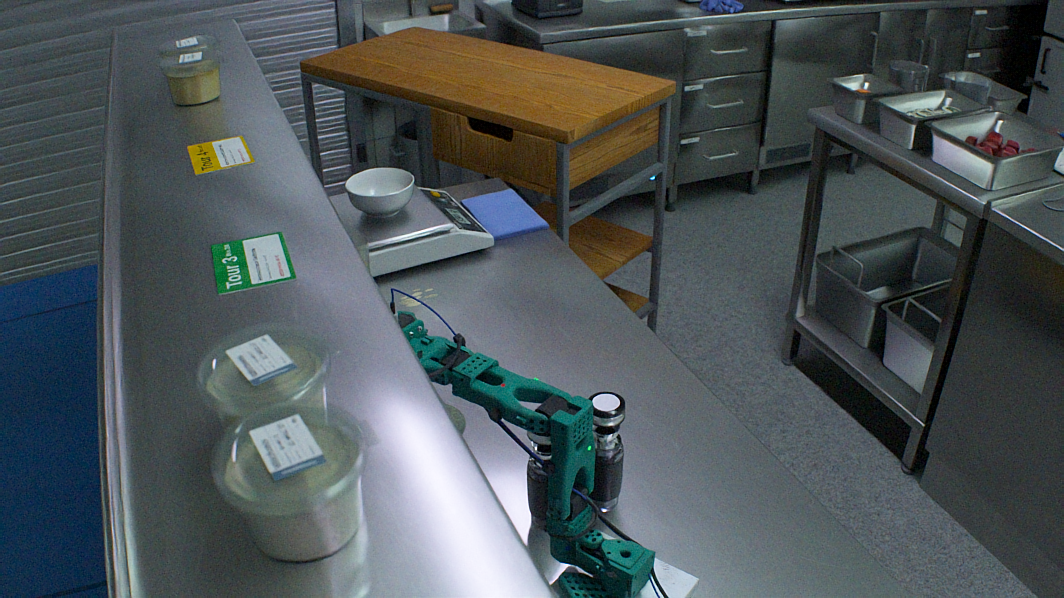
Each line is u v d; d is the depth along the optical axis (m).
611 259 2.621
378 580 0.496
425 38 2.848
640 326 1.551
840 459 2.560
